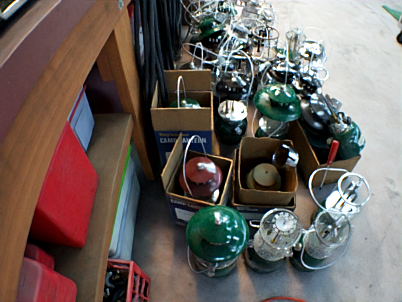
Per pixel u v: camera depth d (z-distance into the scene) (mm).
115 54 704
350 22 2201
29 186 329
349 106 1476
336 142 976
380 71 1713
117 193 762
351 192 847
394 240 973
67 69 428
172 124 924
